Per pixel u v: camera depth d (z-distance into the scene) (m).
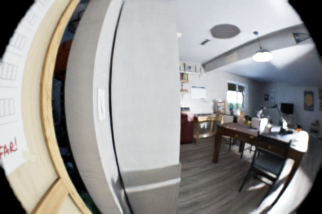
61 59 0.280
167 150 0.542
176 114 0.533
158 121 0.515
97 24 0.242
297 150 0.299
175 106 0.527
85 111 0.274
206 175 1.355
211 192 0.979
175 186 0.586
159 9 0.445
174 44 0.493
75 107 0.263
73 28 0.325
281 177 0.619
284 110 2.344
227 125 1.513
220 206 0.713
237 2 0.472
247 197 0.678
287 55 0.644
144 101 0.491
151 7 0.432
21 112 0.074
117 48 0.431
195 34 1.416
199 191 1.042
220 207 0.699
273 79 2.655
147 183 0.538
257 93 3.845
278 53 0.772
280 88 2.601
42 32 0.078
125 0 0.384
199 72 2.944
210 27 1.143
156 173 0.543
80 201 0.207
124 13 0.404
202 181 1.232
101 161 0.298
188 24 1.163
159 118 0.515
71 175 1.062
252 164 0.783
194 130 3.087
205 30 1.250
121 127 0.478
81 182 0.772
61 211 0.098
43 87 0.142
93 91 0.278
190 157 1.988
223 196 0.853
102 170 0.301
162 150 0.536
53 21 0.096
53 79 1.928
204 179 1.269
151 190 0.550
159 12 0.448
